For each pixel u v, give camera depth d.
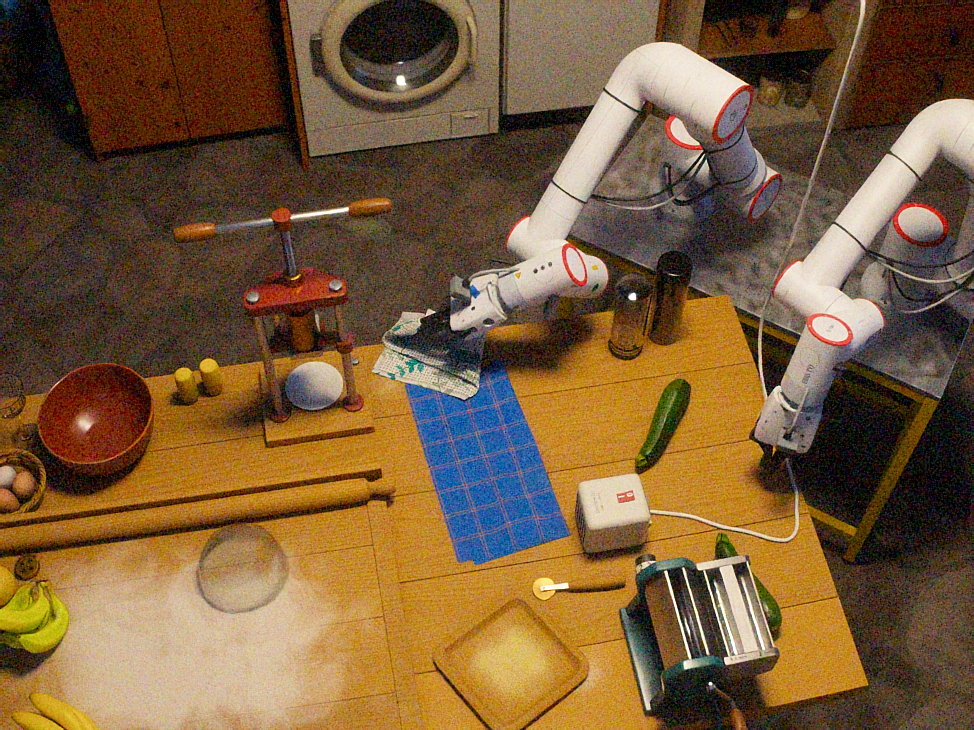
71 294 3.487
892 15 3.504
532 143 3.846
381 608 2.040
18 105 3.968
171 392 2.319
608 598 2.077
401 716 1.929
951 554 3.007
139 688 1.947
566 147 3.837
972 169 1.989
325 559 2.093
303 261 3.558
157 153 3.822
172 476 2.211
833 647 2.021
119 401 2.277
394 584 2.067
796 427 2.067
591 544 2.091
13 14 3.822
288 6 3.304
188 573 2.073
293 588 2.060
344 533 2.123
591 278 2.207
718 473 2.222
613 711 1.958
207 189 3.728
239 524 2.130
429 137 3.812
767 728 2.296
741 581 1.974
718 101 2.052
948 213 3.695
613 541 2.096
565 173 2.219
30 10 3.861
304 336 2.101
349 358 2.155
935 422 3.244
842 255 2.047
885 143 3.872
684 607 1.918
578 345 2.389
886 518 3.070
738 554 2.126
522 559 2.120
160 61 3.498
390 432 2.270
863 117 3.848
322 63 3.452
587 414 2.296
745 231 2.637
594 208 2.672
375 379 2.340
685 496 2.194
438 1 3.328
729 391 2.328
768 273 2.569
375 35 3.827
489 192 3.720
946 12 3.526
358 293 3.489
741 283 2.552
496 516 2.163
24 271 3.539
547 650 2.018
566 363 2.364
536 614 2.045
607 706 1.963
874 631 2.886
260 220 1.889
